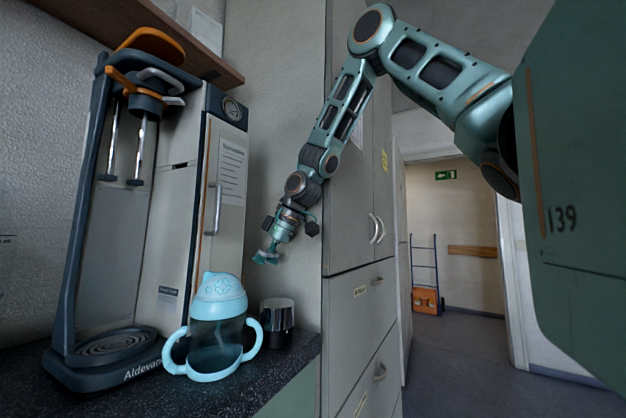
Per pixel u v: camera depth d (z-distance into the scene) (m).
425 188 4.071
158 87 0.421
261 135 0.728
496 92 0.315
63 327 0.366
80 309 0.400
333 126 0.489
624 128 0.111
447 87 0.358
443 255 3.818
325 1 0.665
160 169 0.492
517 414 1.583
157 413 0.278
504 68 2.211
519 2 1.614
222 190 0.466
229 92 0.832
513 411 1.608
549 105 0.169
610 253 0.121
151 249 0.470
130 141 0.471
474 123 0.321
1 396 0.305
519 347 2.140
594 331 0.137
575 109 0.143
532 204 0.196
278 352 0.411
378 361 0.862
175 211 0.447
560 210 0.159
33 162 0.481
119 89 0.420
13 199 0.458
